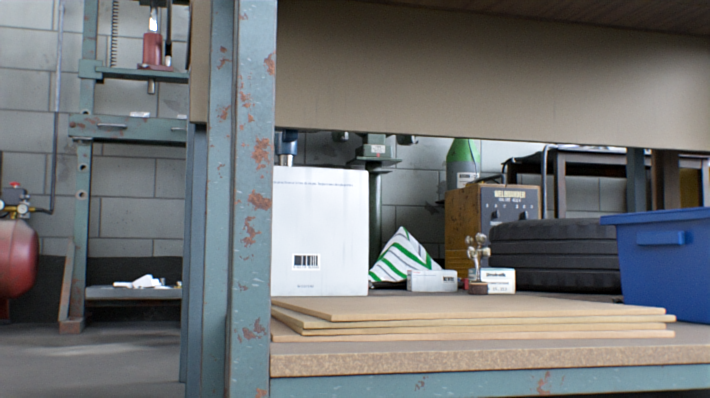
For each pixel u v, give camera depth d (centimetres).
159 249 347.9
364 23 138.7
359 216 145.9
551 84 148.3
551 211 405.2
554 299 113.6
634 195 217.5
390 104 138.7
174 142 320.9
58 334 284.7
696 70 158.0
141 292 301.0
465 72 143.4
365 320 80.4
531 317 87.6
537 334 85.1
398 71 139.7
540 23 148.9
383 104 138.3
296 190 143.0
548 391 77.1
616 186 417.6
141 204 347.6
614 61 152.8
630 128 152.3
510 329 85.4
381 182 359.2
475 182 354.4
